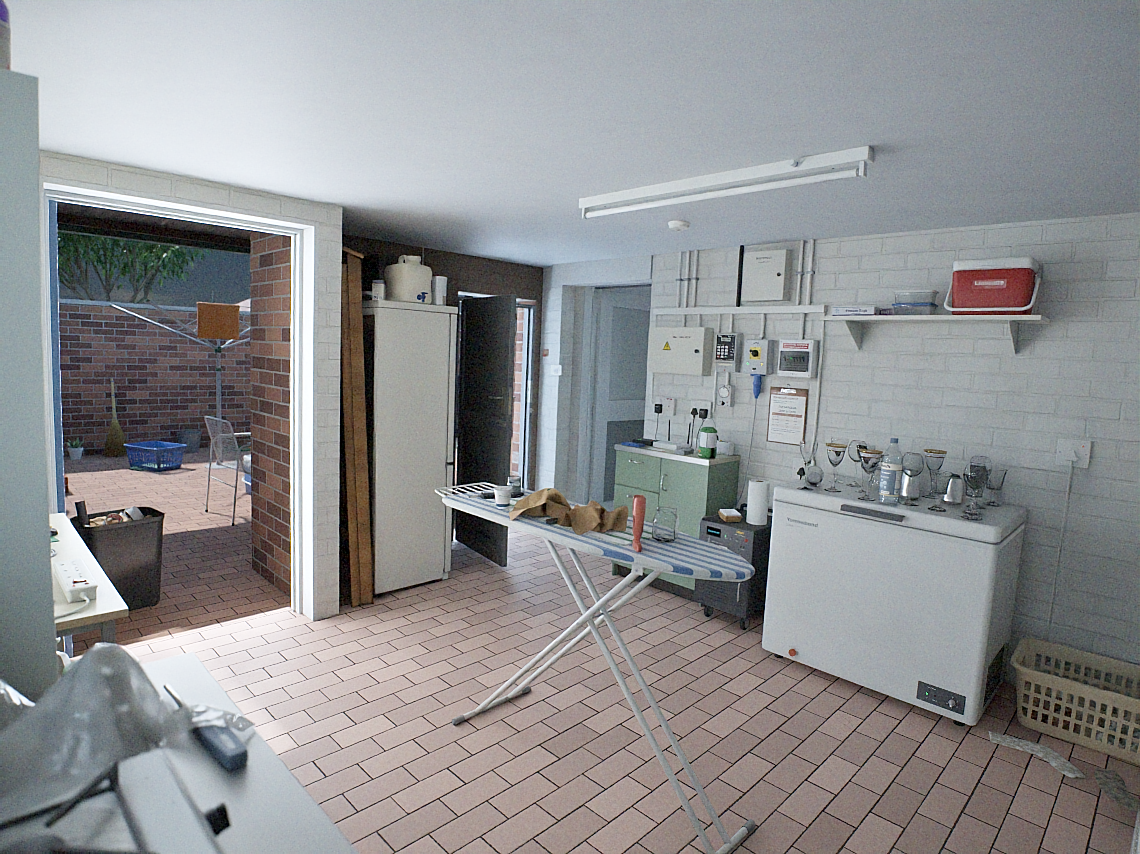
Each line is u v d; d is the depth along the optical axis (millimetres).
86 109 1916
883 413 3306
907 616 2663
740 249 3809
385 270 3726
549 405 5080
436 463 3859
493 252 4523
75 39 1453
